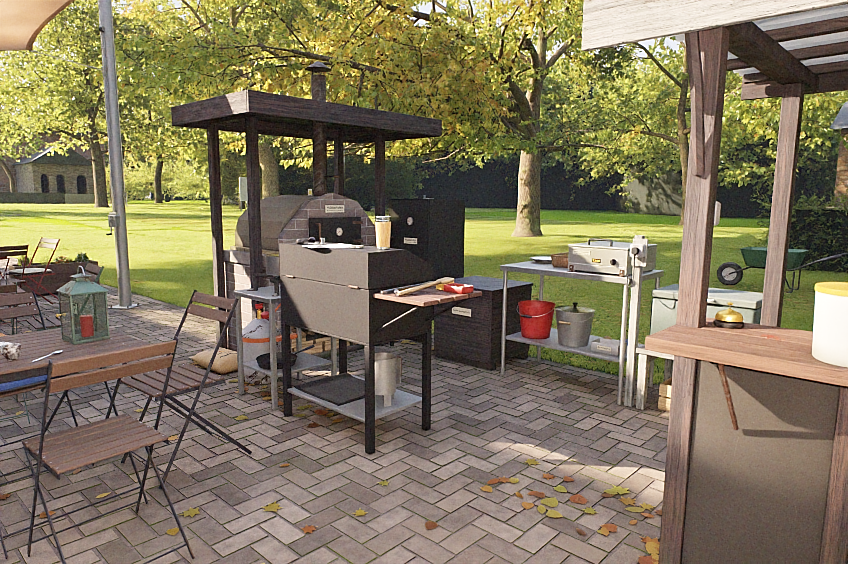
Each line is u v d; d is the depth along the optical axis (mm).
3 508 2505
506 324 4643
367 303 2940
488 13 15461
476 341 4610
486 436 3307
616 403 3859
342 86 11952
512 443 3216
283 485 2731
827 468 1613
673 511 1913
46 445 2083
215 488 2698
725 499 1808
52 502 2558
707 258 1790
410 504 2562
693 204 1772
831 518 1603
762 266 8726
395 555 2195
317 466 2919
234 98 3944
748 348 1546
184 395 3947
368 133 5361
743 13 1426
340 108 4386
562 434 3344
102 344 2442
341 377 3744
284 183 40463
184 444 3168
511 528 2383
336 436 3291
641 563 2152
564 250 15220
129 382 2795
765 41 1960
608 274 3849
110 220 6795
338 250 3057
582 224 30315
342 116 4407
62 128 37653
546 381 4314
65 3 4708
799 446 1654
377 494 2655
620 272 3750
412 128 4964
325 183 4893
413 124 4968
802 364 1412
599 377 4423
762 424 1714
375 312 2972
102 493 2638
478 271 10824
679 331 1741
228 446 3143
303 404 3803
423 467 2918
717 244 17339
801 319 6553
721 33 1673
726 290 3659
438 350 4904
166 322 6231
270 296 3659
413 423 3496
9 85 34076
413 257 3133
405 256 3087
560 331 4172
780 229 2562
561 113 32482
